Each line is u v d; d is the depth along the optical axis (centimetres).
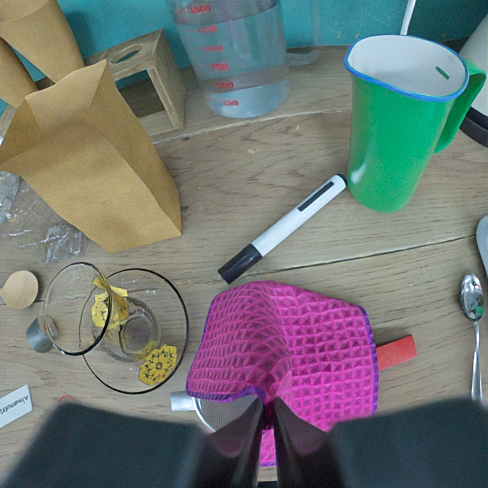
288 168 30.9
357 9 33.5
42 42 22.1
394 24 35.3
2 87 25.5
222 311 23.5
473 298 21.9
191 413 22.9
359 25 35.9
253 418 9.1
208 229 29.5
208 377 18.8
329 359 21.5
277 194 29.8
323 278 25.8
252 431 7.8
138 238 28.6
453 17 34.8
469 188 26.5
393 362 21.0
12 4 23.6
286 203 29.3
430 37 37.0
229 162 32.5
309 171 30.3
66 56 24.5
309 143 31.8
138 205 23.9
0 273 33.0
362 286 24.9
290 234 27.9
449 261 24.1
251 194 30.3
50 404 24.5
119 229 26.5
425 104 14.3
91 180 19.8
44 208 35.7
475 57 24.8
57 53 23.6
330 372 20.9
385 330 23.0
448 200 26.4
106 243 28.2
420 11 33.8
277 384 12.7
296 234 27.8
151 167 24.1
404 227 26.3
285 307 23.8
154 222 26.6
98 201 22.3
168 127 35.5
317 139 31.9
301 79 36.8
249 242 28.3
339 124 32.4
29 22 20.6
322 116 33.3
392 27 35.8
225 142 33.8
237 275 26.0
